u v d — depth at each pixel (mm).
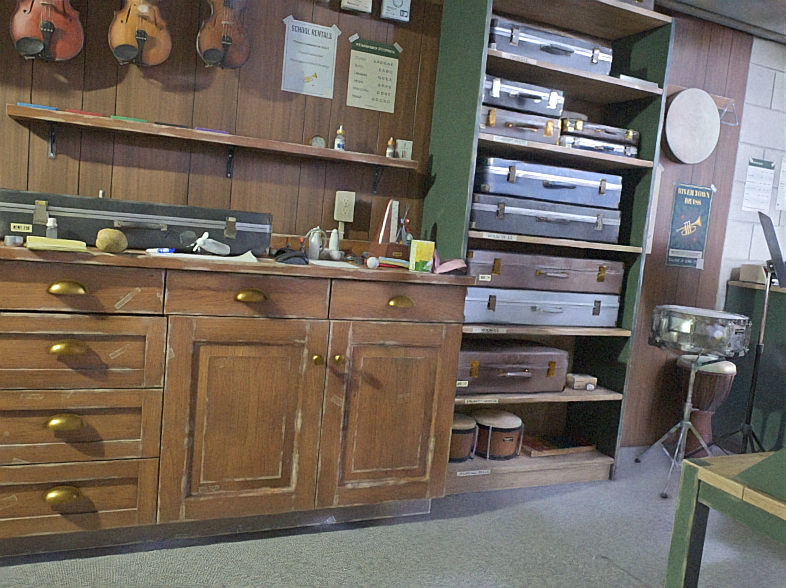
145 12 2110
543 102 2520
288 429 2015
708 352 2657
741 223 3474
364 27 2511
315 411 2039
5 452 1705
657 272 3277
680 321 2713
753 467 1042
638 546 2243
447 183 2522
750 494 1032
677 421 3473
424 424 2207
